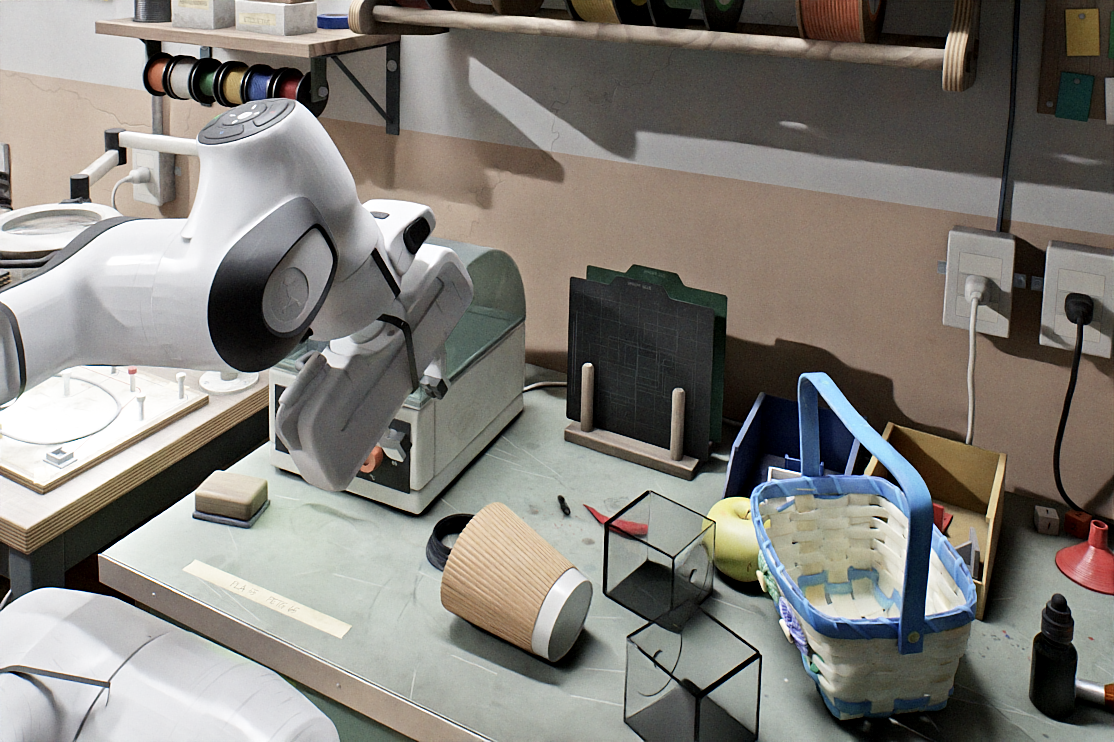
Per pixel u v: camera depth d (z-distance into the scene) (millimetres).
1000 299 1121
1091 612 958
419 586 976
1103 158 1095
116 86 1860
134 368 1262
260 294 593
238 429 1300
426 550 1025
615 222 1388
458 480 1158
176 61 1545
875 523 957
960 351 1184
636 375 1216
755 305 1301
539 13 1321
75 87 1916
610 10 1160
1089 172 1103
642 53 1346
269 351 604
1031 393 1151
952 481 1119
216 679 547
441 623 926
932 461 1129
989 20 1138
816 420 960
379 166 1578
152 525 1063
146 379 1299
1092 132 1098
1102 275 1070
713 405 1219
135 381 1266
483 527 916
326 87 1448
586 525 1078
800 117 1251
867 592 959
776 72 1261
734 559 971
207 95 1538
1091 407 1122
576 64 1396
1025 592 984
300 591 966
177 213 1810
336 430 713
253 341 594
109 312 621
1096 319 1077
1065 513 1083
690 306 1172
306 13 1443
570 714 825
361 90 1474
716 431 1220
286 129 653
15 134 2018
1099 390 1117
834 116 1231
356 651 889
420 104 1530
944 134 1172
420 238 770
